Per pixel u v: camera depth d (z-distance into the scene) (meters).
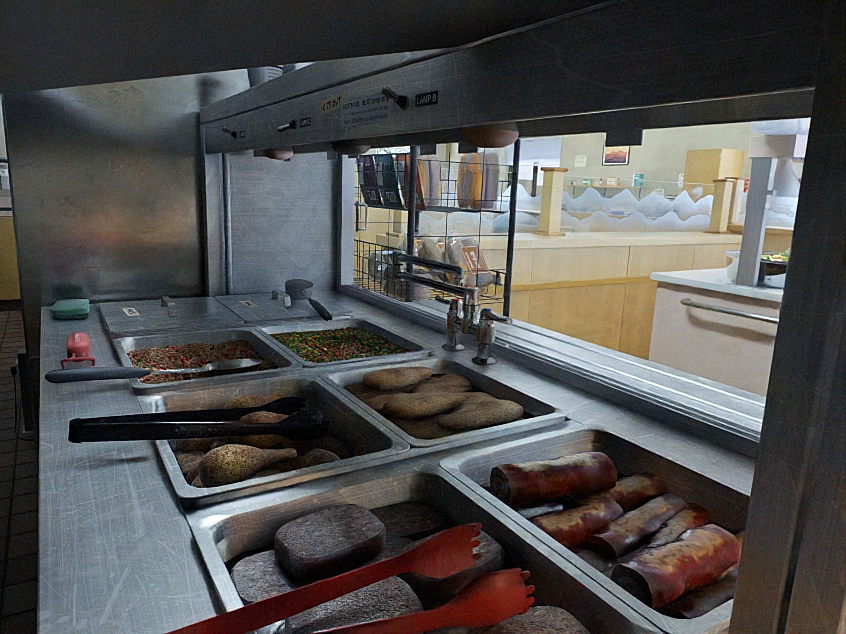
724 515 0.653
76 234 1.478
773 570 0.359
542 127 0.672
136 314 1.331
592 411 0.892
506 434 0.795
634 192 10.781
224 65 0.624
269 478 0.630
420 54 0.645
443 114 0.624
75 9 0.376
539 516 0.616
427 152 0.890
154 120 1.520
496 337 1.234
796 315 0.338
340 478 0.660
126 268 1.551
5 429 2.976
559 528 0.600
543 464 0.668
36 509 2.279
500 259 3.385
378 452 0.702
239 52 0.554
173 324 1.257
